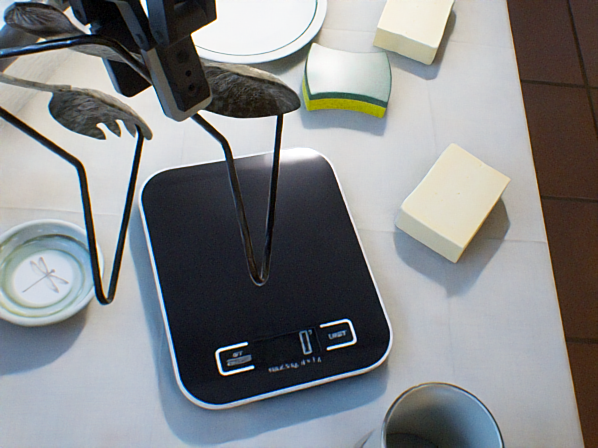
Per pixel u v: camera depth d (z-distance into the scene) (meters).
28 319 0.762
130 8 0.380
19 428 0.734
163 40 0.374
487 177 0.923
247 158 0.898
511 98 1.031
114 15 0.429
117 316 0.800
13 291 0.787
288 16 1.032
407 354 0.829
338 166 0.934
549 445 0.805
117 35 0.431
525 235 0.927
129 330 0.795
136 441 0.743
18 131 0.889
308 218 0.870
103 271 0.797
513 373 0.837
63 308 0.783
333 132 0.958
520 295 0.886
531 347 0.856
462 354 0.839
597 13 2.260
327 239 0.861
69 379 0.762
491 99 1.025
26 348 0.771
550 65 2.130
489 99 1.024
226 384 0.764
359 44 1.037
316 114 0.967
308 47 1.020
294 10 1.037
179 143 0.915
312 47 0.984
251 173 0.888
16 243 0.808
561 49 2.167
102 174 0.878
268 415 0.774
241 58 0.970
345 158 0.941
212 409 0.768
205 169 0.881
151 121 0.924
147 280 0.824
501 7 1.114
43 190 0.857
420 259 0.888
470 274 0.889
